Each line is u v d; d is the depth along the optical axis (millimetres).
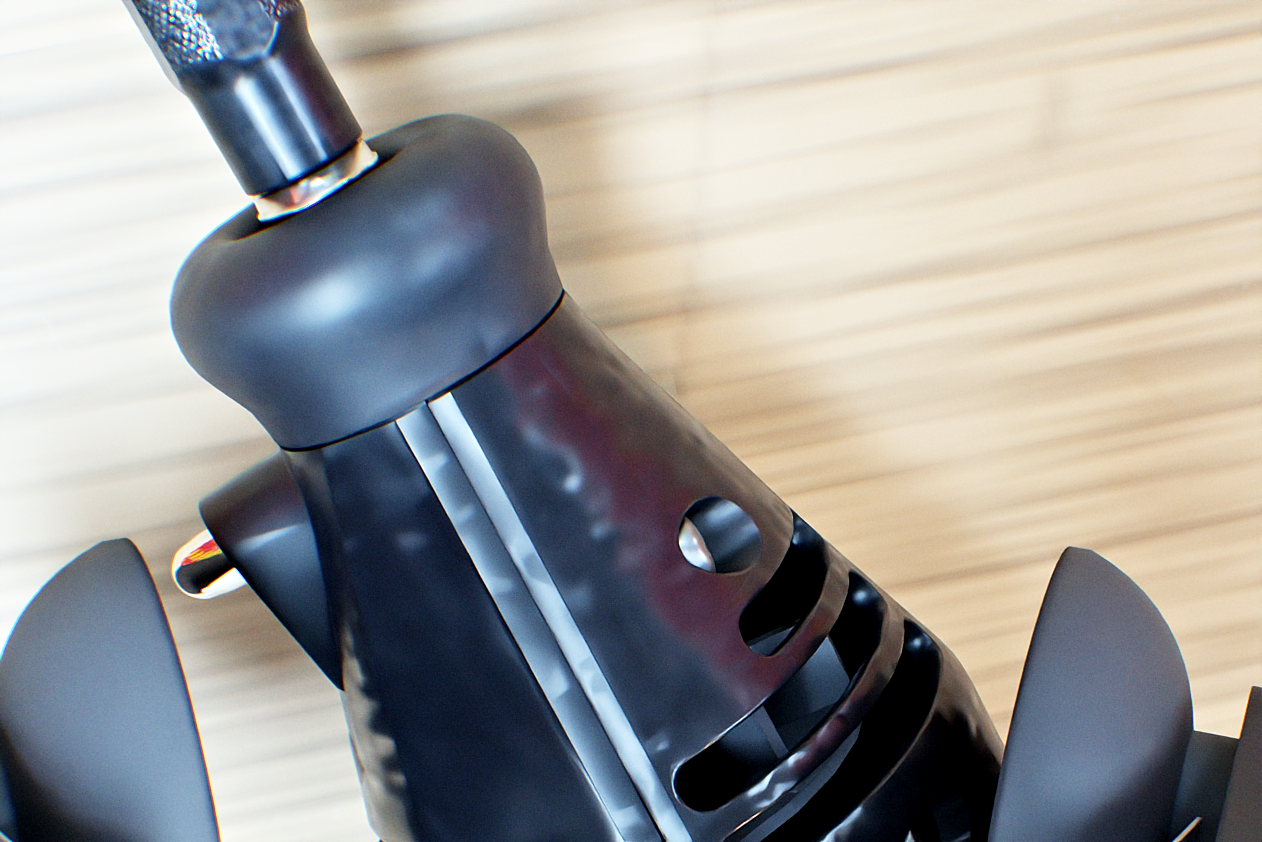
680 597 189
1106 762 181
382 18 213
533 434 186
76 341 218
